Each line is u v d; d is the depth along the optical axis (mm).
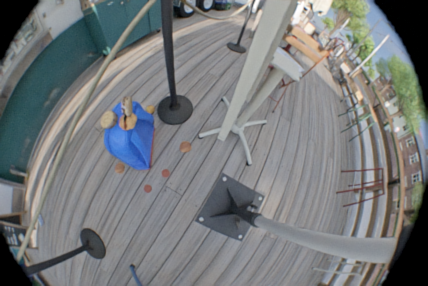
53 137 748
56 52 440
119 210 726
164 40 427
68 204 620
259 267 704
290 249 770
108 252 583
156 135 937
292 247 777
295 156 1056
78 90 961
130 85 1052
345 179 1100
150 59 1197
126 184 795
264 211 867
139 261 618
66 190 653
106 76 1061
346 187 1065
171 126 975
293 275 661
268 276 667
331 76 2101
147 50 1255
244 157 979
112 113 441
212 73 1217
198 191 858
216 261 704
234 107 320
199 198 844
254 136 1049
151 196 801
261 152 1014
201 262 690
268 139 1062
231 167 941
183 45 1349
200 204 832
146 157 645
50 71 510
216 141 988
